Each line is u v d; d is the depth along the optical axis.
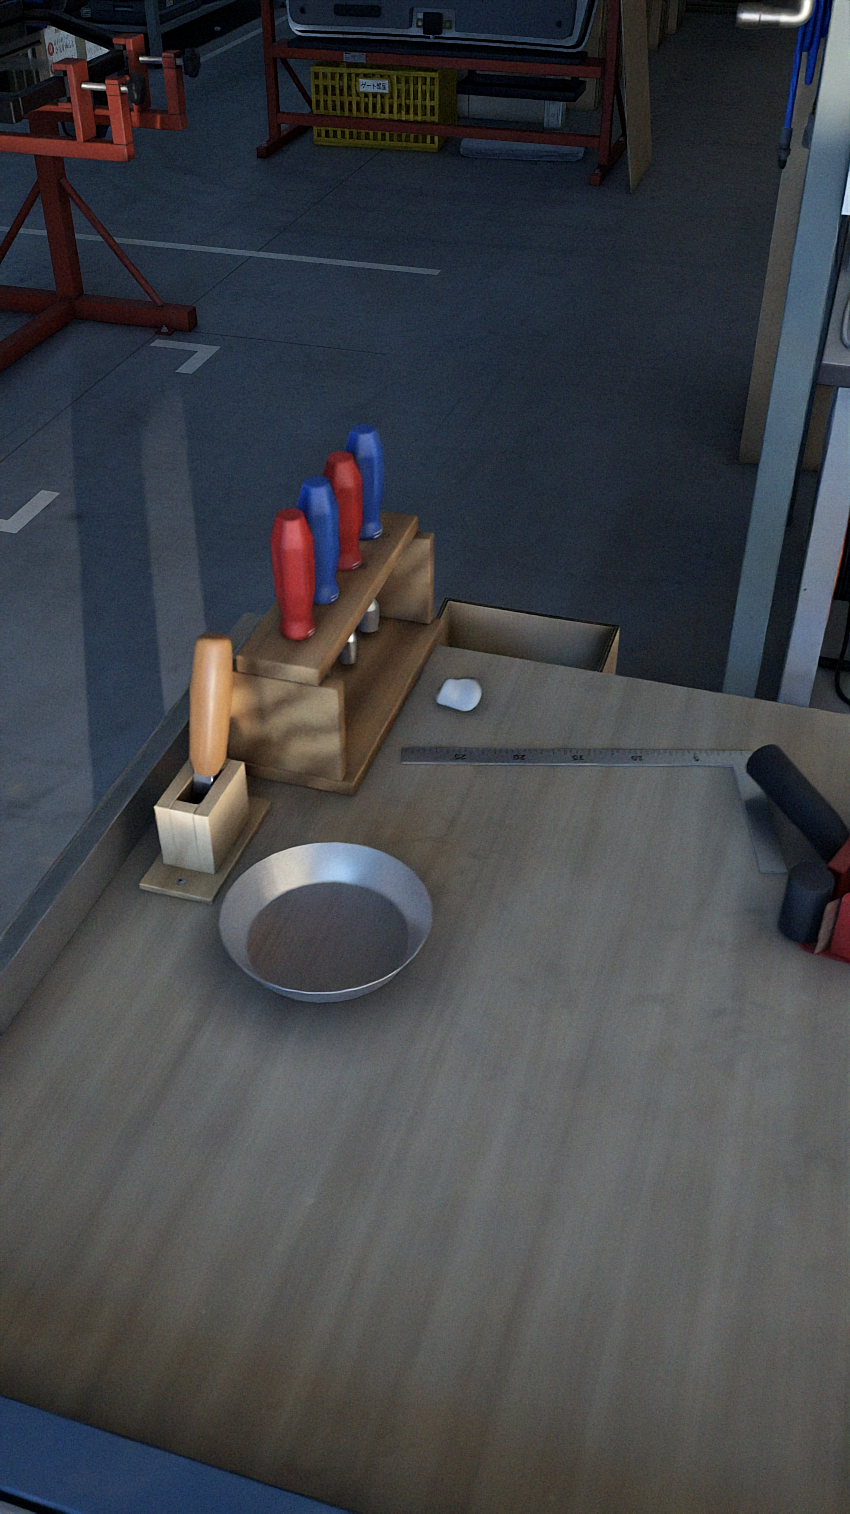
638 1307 0.772
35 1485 0.663
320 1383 0.739
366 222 4.872
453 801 1.121
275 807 1.116
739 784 1.134
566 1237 0.807
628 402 3.653
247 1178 0.840
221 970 0.976
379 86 5.487
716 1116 0.875
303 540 1.035
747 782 1.136
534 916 1.017
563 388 3.726
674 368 3.832
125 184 5.256
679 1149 0.855
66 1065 0.909
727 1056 0.913
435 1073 0.903
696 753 1.167
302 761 1.119
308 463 3.376
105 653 2.722
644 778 1.144
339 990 0.940
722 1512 0.685
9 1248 0.803
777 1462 0.704
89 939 1.000
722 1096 0.887
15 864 2.239
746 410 3.293
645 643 2.743
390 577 1.284
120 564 2.995
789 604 2.856
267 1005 0.950
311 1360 0.749
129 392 3.718
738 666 2.062
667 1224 0.814
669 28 7.448
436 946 0.993
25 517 3.164
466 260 4.549
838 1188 0.833
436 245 4.671
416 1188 0.834
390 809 1.114
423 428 3.531
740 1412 0.725
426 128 5.408
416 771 1.152
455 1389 0.736
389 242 4.698
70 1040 0.926
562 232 4.776
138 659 2.705
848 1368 0.744
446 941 0.997
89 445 3.461
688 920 1.013
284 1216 0.819
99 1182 0.838
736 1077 0.899
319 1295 0.779
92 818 1.106
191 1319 0.768
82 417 3.593
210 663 1.006
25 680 2.650
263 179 5.299
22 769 2.434
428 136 5.564
